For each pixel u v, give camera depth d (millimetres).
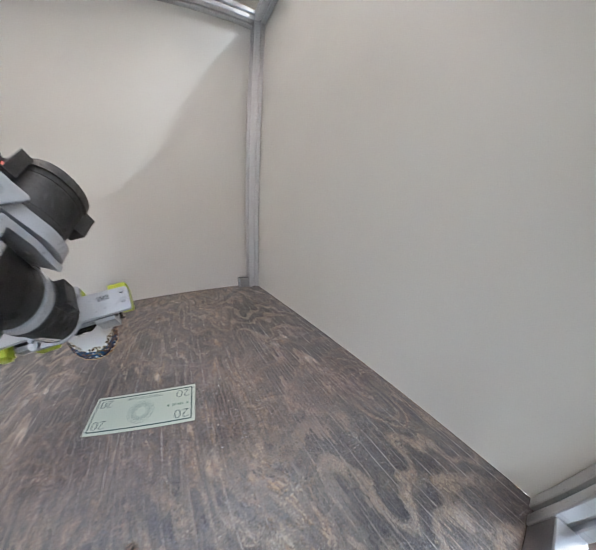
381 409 227
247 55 316
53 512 81
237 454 170
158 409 206
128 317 438
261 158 489
